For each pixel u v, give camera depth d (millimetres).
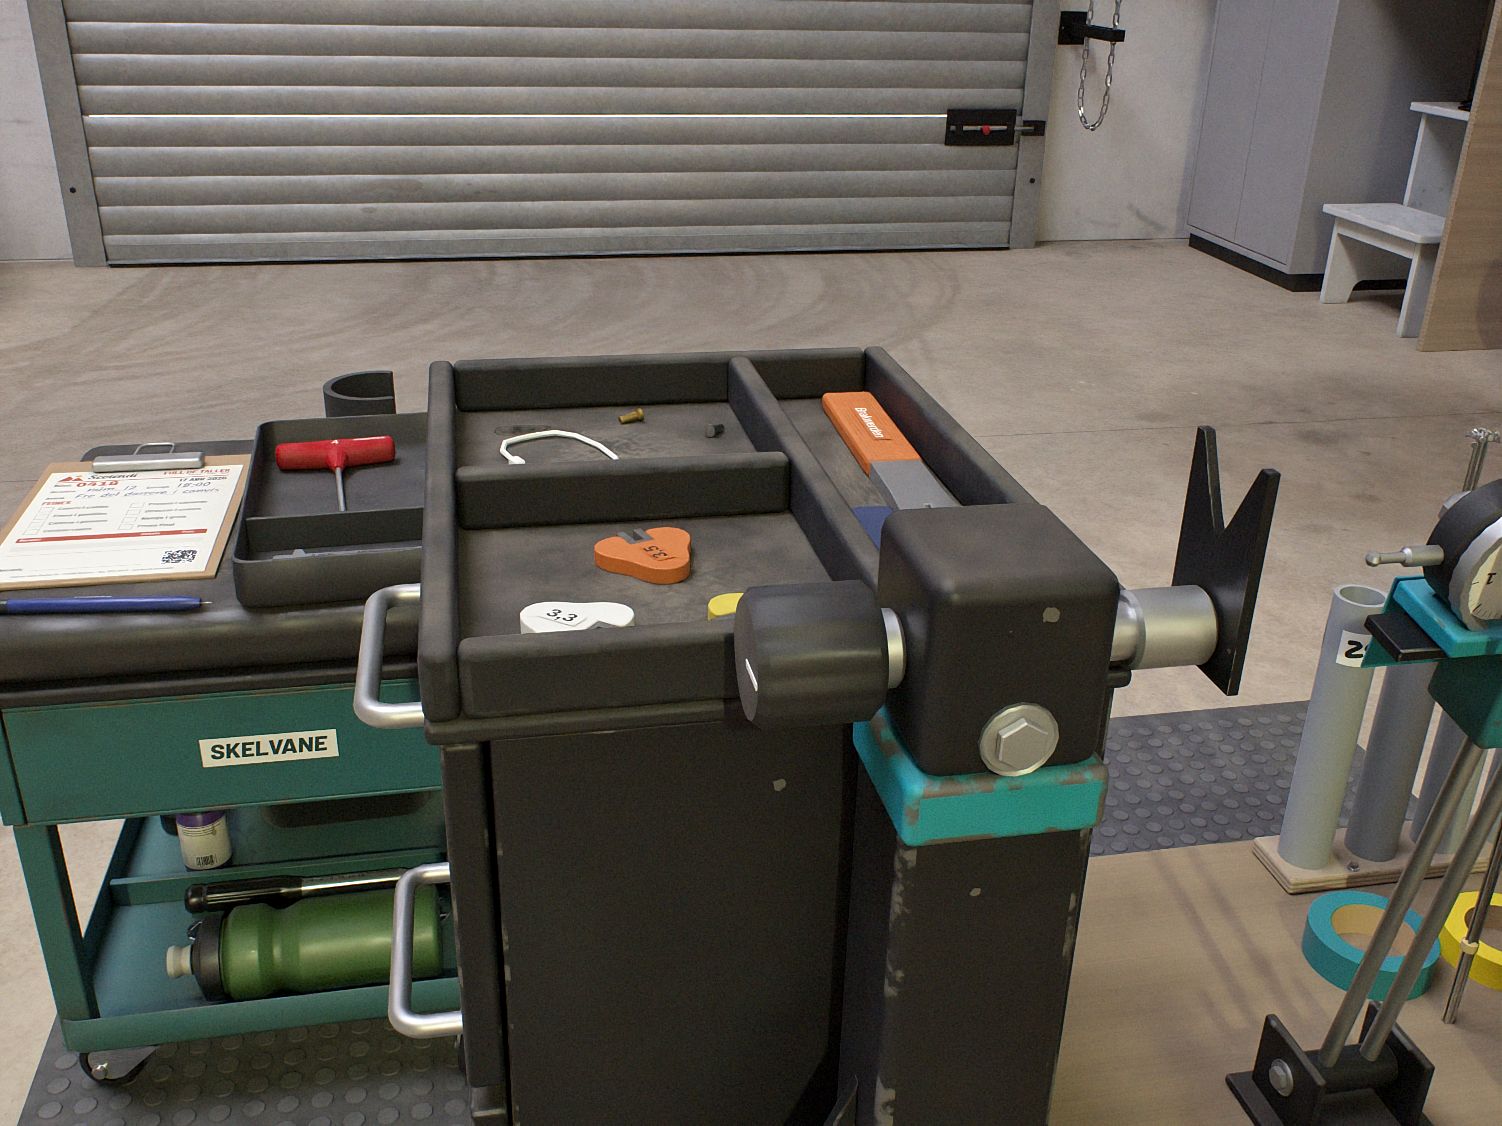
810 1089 536
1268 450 2574
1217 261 4064
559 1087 510
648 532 558
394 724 541
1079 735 401
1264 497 391
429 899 1094
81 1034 1028
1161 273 3902
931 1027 444
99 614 910
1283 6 3650
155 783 955
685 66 3773
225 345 3033
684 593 524
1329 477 2452
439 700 430
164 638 910
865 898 455
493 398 707
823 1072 533
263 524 986
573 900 476
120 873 1222
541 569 540
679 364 719
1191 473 430
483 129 3728
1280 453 2560
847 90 3890
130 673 920
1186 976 820
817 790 477
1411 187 3530
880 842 433
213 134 3602
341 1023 1183
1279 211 3726
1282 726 1667
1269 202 3770
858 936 468
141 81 3530
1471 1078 752
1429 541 525
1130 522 2242
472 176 3777
